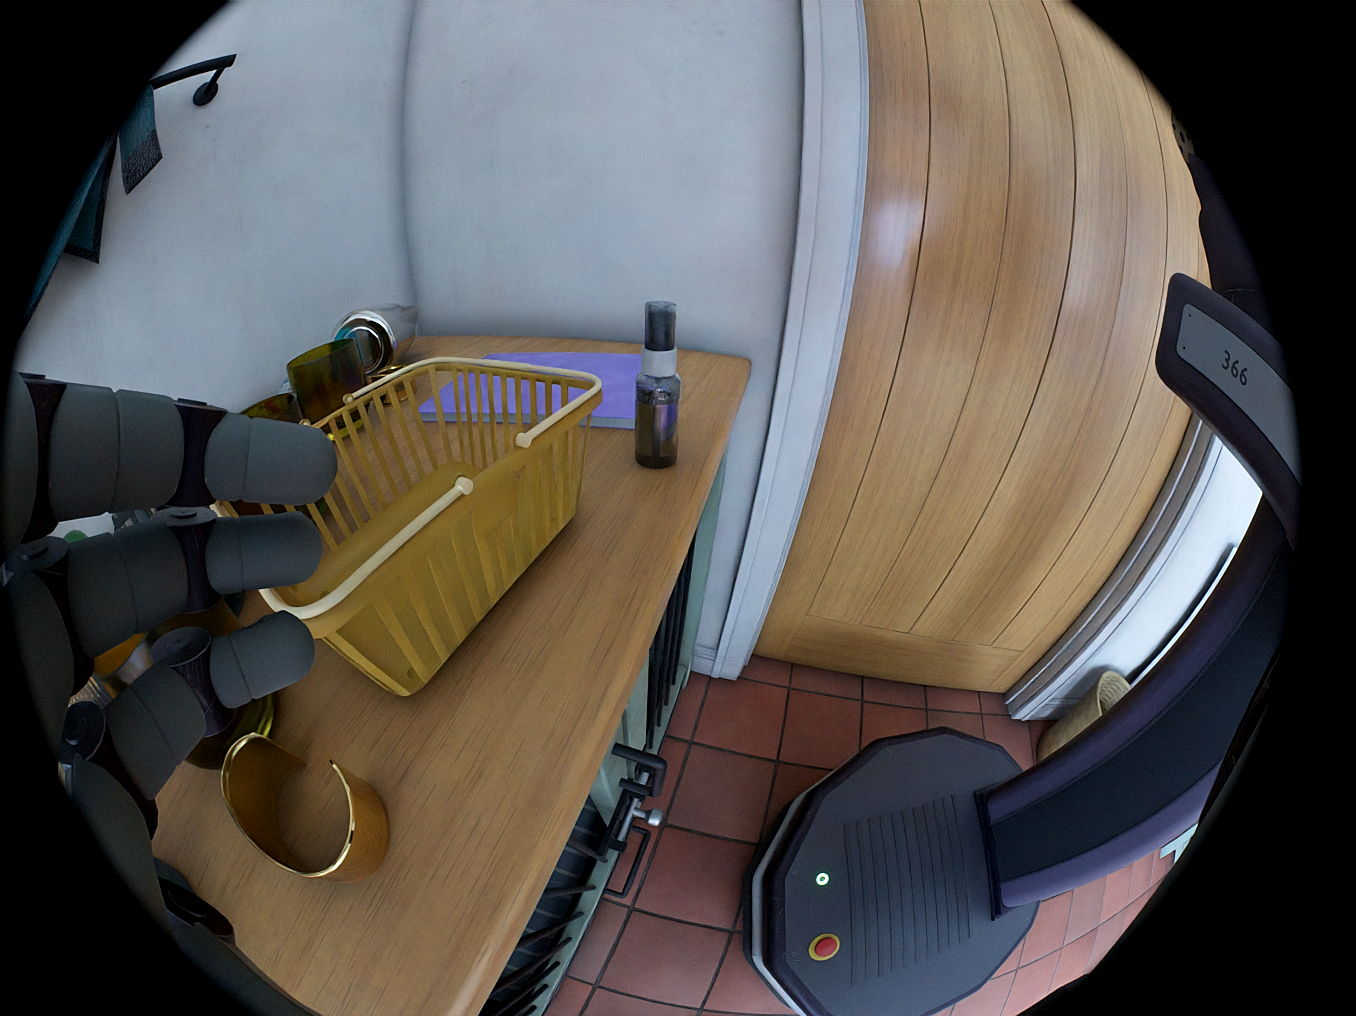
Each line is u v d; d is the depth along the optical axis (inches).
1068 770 9.98
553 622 6.98
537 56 12.27
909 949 9.18
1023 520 21.24
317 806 3.53
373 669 4.23
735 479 24.76
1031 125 7.57
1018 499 20.69
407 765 4.54
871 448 23.21
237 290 11.23
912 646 31.47
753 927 14.59
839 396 22.15
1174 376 3.07
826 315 16.95
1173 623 14.46
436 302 23.75
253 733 3.11
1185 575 12.29
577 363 16.76
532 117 14.91
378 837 3.30
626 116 14.13
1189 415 9.45
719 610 32.21
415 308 18.85
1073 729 19.75
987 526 22.73
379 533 8.34
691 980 14.31
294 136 9.40
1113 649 19.71
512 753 4.99
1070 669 22.28
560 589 7.60
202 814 2.21
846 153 12.02
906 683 34.81
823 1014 6.89
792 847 16.85
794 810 21.02
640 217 17.42
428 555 4.62
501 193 18.17
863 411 22.10
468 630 6.14
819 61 9.28
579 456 11.43
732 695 35.44
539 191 17.70
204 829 1.99
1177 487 11.58
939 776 18.69
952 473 21.95
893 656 32.94
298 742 4.28
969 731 28.89
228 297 10.85
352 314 14.52
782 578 31.69
